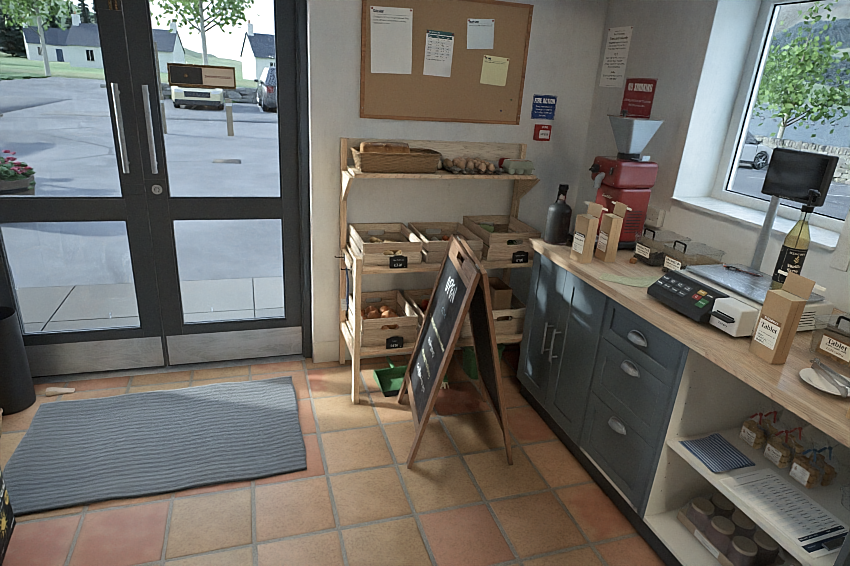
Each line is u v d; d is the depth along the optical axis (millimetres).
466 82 2868
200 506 2121
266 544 1973
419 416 2420
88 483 2188
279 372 3095
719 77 2411
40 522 2000
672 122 2561
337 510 2149
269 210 2908
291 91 2724
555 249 2556
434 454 2504
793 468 1762
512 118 3019
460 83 2861
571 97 3093
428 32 2718
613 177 2458
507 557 1987
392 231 3011
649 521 2038
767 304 1589
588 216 2381
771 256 2110
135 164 2635
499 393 2310
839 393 1416
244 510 2116
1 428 2422
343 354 3203
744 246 2223
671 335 1817
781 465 1811
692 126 2463
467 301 2129
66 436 2448
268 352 3205
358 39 2646
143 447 2412
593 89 3116
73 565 1841
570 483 2381
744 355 1627
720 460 1834
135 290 2857
